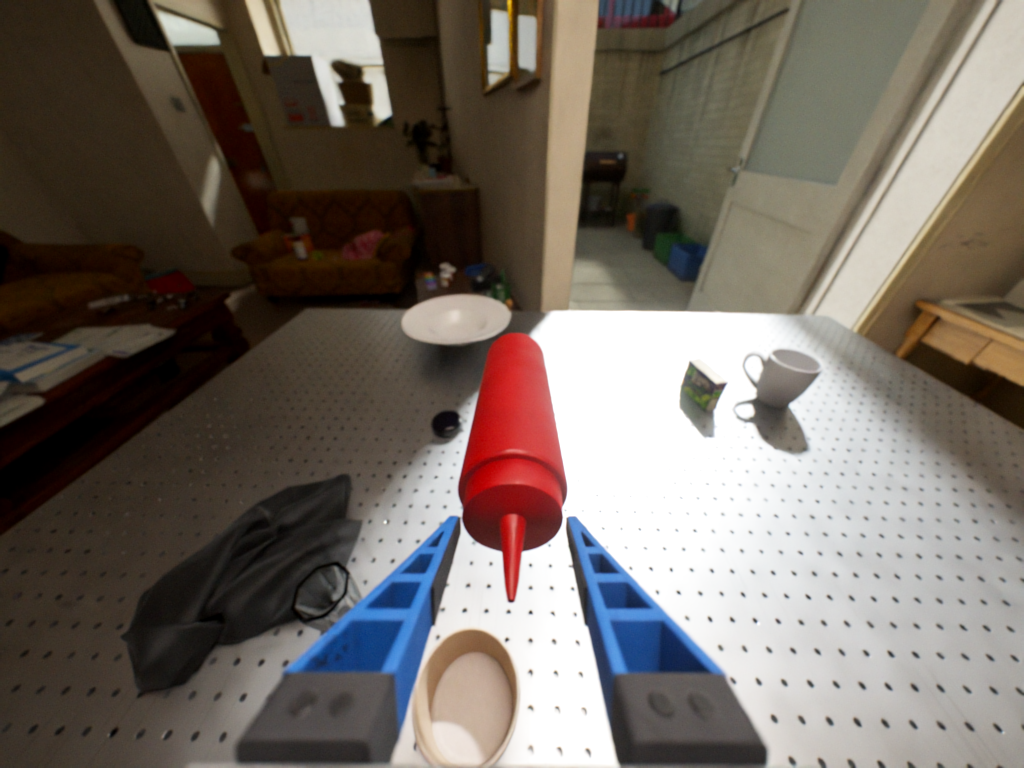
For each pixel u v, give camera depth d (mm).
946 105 944
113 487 488
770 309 1597
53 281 2098
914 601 369
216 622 340
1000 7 839
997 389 1292
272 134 3495
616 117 4926
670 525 442
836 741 283
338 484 474
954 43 928
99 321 1550
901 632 346
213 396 663
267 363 762
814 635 343
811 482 498
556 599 370
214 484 493
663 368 748
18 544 419
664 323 933
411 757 275
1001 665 324
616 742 68
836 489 488
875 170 1126
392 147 3547
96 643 337
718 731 60
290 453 542
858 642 339
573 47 765
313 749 59
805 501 471
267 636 342
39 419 1128
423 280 1653
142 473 509
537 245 1108
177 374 1946
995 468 520
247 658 327
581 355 793
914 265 1050
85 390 1254
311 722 62
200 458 533
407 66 3156
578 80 804
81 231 2906
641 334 880
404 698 76
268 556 390
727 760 59
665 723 61
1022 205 961
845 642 339
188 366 2025
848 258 1225
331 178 3733
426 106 3334
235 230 3085
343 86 3266
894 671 320
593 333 886
